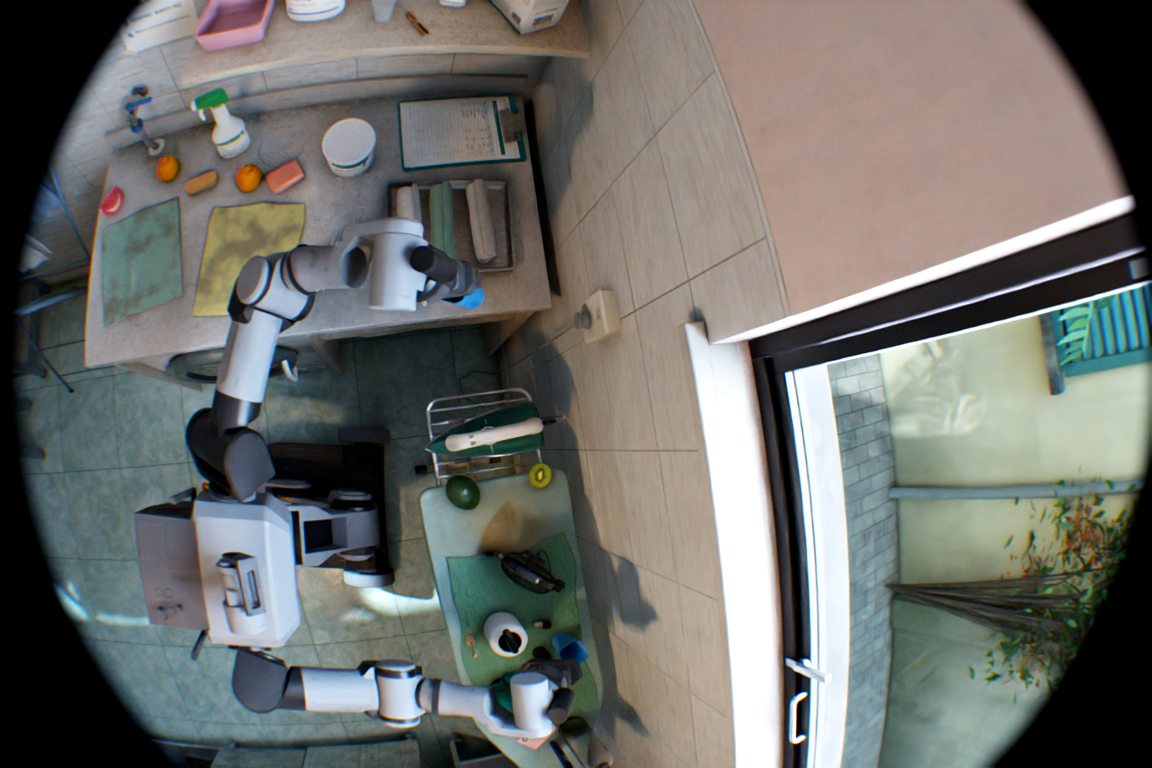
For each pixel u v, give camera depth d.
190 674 1.395
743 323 0.639
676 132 0.714
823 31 0.412
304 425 1.792
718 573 0.682
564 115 1.130
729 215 0.633
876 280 0.431
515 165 1.264
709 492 0.692
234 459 0.659
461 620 1.091
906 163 0.369
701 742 0.812
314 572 1.711
